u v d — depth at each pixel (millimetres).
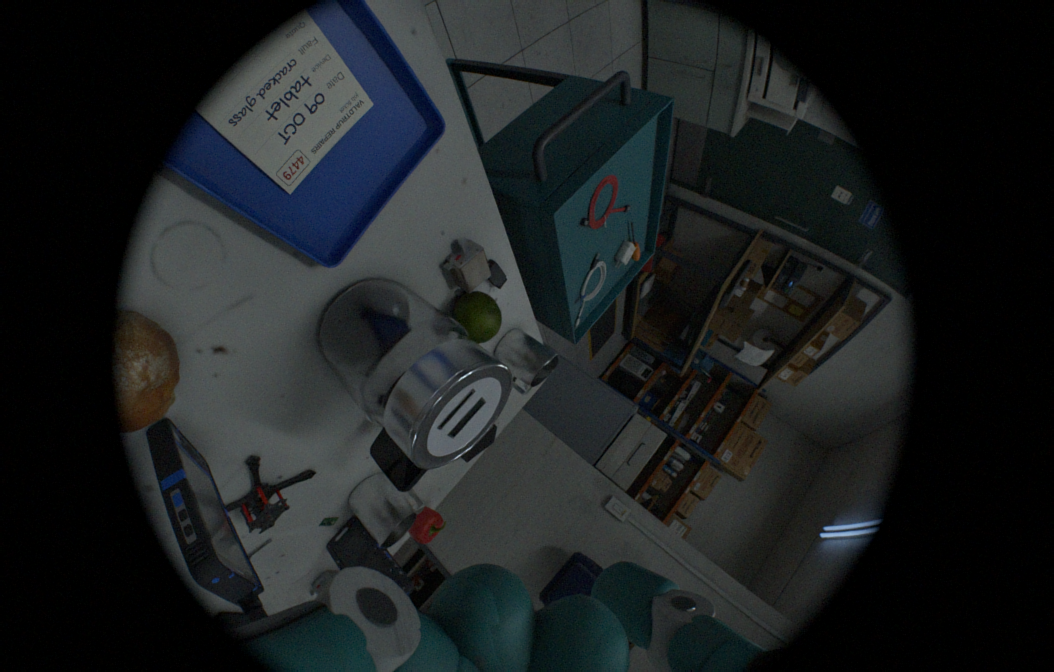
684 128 2430
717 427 4545
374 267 377
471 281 464
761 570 3651
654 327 3845
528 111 694
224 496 376
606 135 603
